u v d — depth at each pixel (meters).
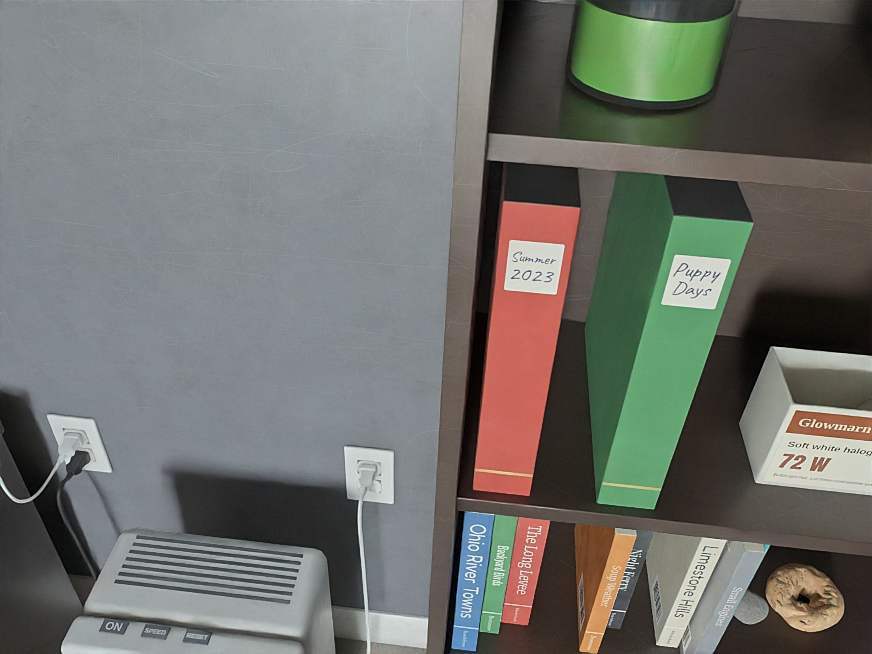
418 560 1.222
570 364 0.804
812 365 0.689
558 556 1.040
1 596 1.056
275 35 0.716
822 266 0.785
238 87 0.752
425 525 1.163
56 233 0.889
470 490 0.671
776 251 0.780
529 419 0.608
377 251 0.856
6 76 0.771
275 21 0.707
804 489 0.685
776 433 0.651
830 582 0.988
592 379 0.755
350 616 1.331
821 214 0.749
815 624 0.953
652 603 0.982
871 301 0.805
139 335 0.977
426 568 1.234
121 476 1.167
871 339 0.835
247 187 0.822
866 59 0.571
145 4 0.710
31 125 0.803
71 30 0.734
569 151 0.451
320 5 0.694
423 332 0.923
